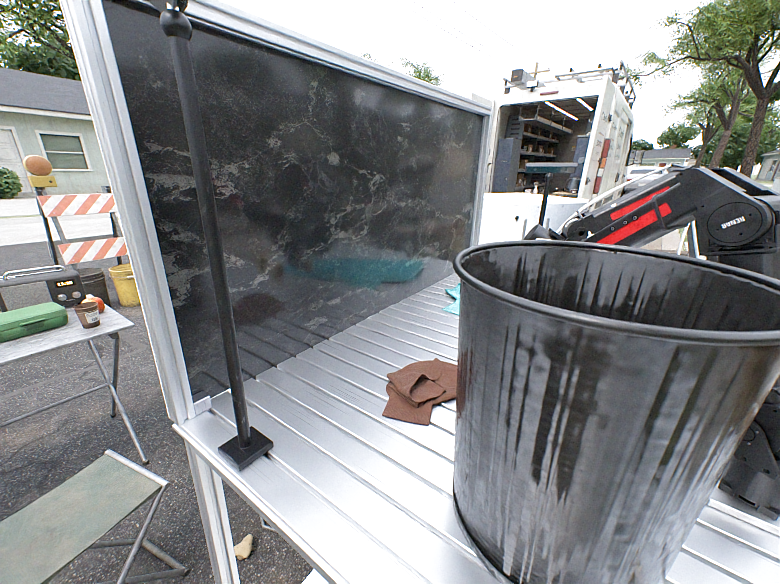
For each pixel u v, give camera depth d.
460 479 0.418
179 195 0.546
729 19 6.377
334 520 0.443
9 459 1.651
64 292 1.550
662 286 0.417
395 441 0.568
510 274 0.481
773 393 0.428
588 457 0.276
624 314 0.455
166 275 0.556
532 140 7.426
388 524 0.439
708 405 0.242
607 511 0.289
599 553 0.308
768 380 0.247
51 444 1.734
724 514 0.464
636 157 8.860
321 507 0.459
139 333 2.841
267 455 0.551
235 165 0.608
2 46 5.962
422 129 1.050
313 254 0.800
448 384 0.712
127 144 0.458
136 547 0.993
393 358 0.813
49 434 1.796
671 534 0.301
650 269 0.425
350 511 0.454
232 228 0.628
